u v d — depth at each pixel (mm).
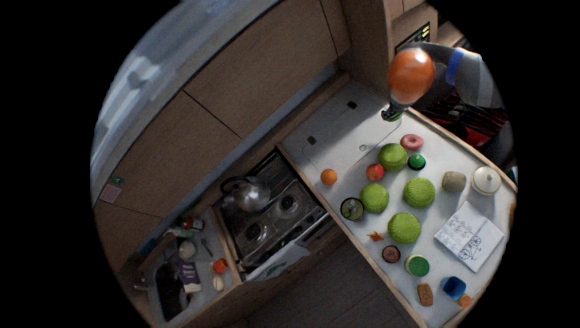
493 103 355
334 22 712
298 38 688
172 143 699
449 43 947
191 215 1121
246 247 995
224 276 926
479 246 560
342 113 1019
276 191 1056
